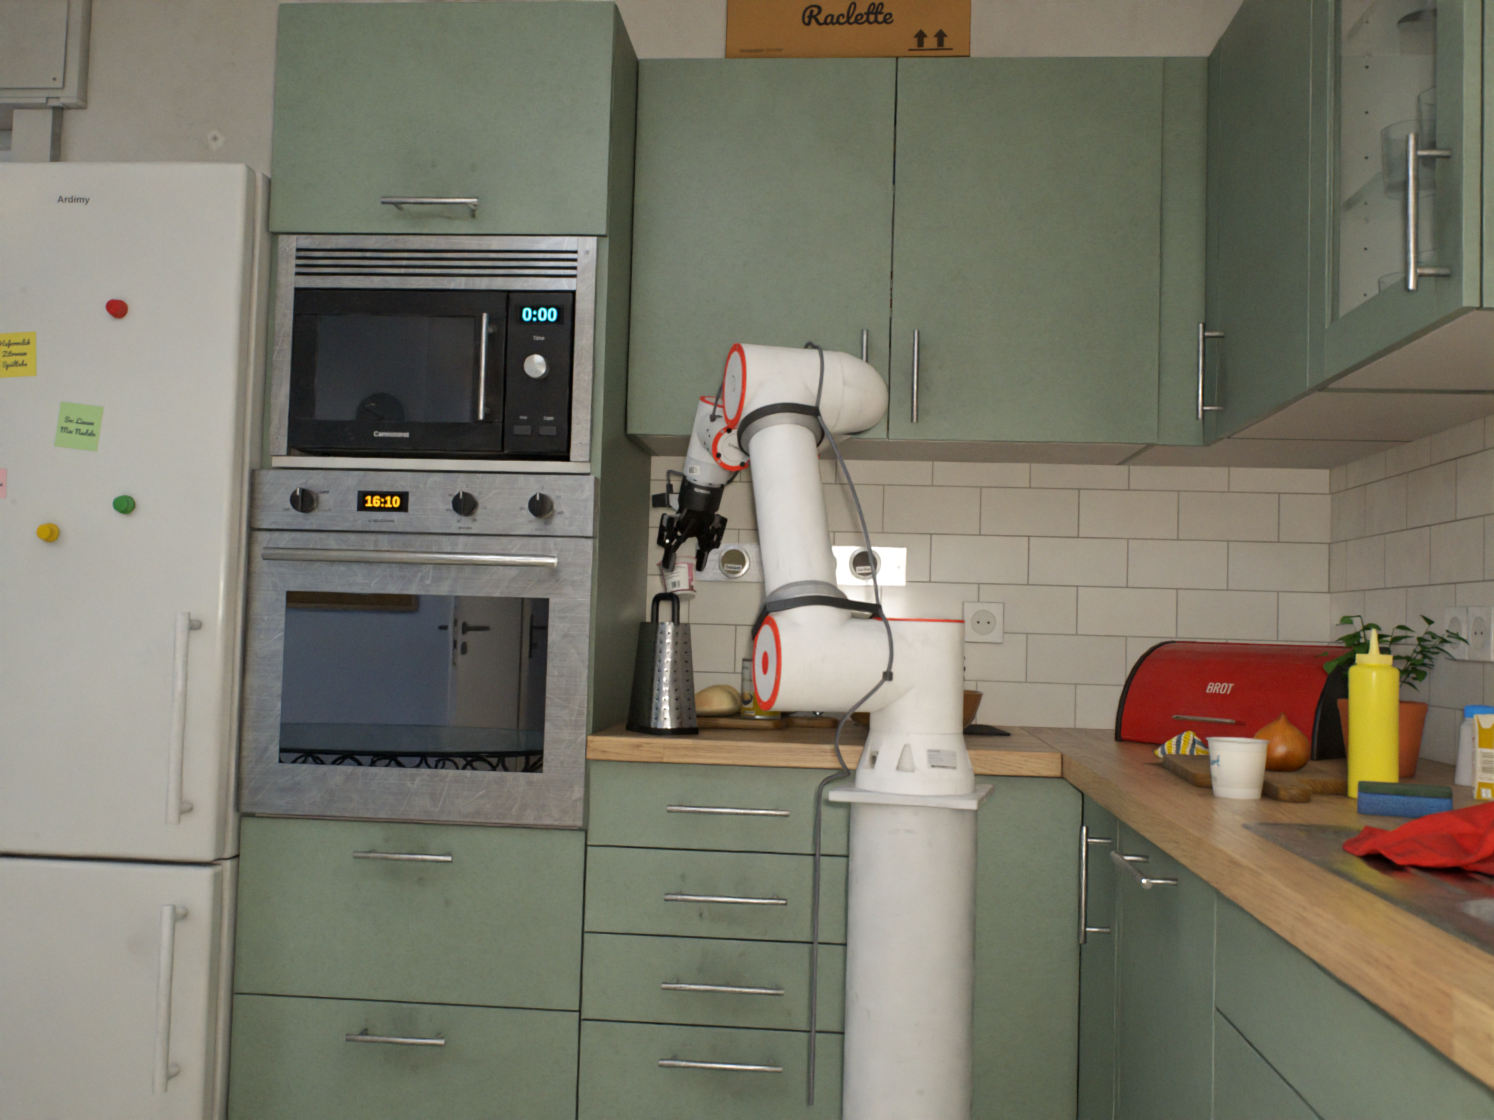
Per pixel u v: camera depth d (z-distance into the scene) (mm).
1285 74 2074
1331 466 2763
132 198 2345
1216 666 2436
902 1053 1651
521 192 2386
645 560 2888
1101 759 2127
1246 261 2261
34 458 2336
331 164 2416
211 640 2295
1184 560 2828
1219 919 1406
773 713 2565
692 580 2458
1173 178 2546
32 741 2311
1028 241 2554
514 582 2329
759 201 2599
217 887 2298
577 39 2391
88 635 2313
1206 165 2542
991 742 2395
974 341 2553
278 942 2354
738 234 2599
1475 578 2141
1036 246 2553
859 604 1717
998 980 2255
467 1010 2322
